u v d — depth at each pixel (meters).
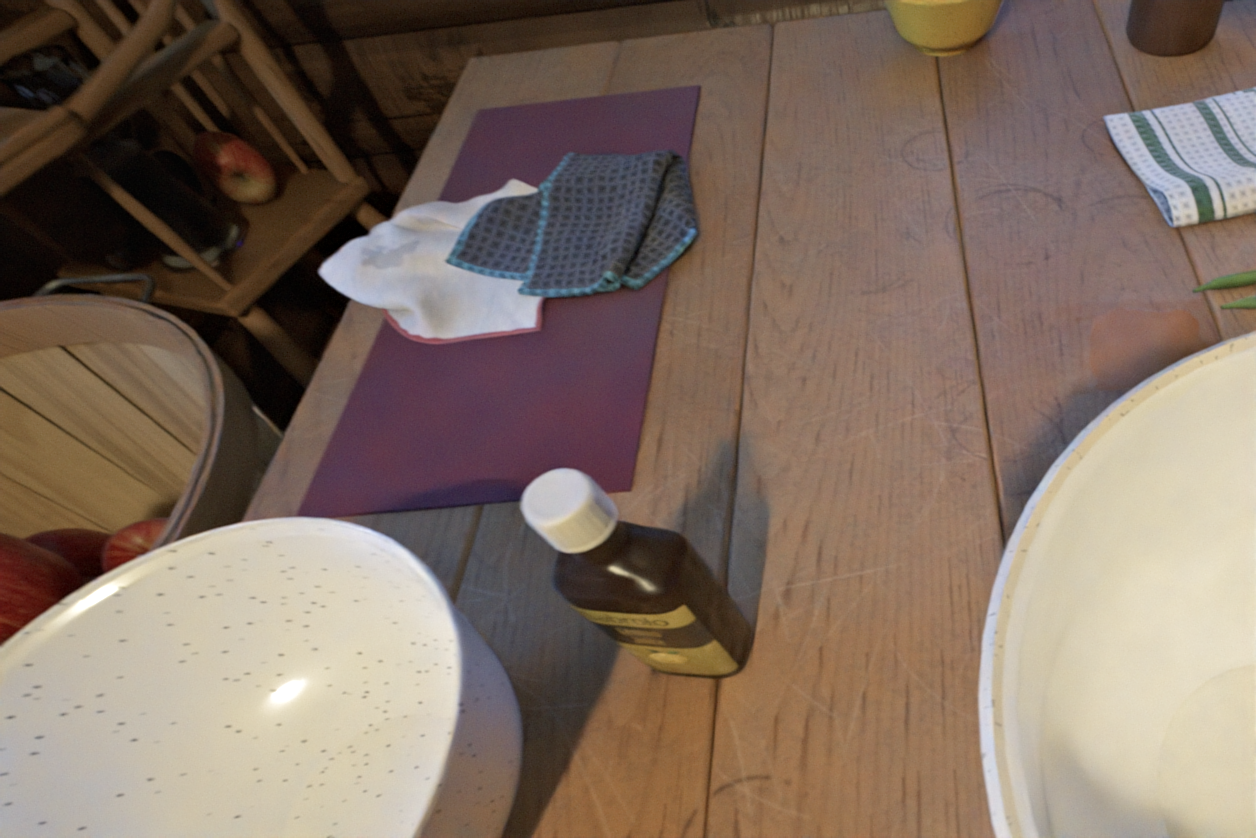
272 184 0.850
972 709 0.292
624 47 0.593
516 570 0.343
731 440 0.374
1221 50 0.522
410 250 0.445
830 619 0.318
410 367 0.416
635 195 0.457
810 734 0.292
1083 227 0.436
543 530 0.200
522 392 0.399
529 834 0.281
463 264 0.447
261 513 0.373
